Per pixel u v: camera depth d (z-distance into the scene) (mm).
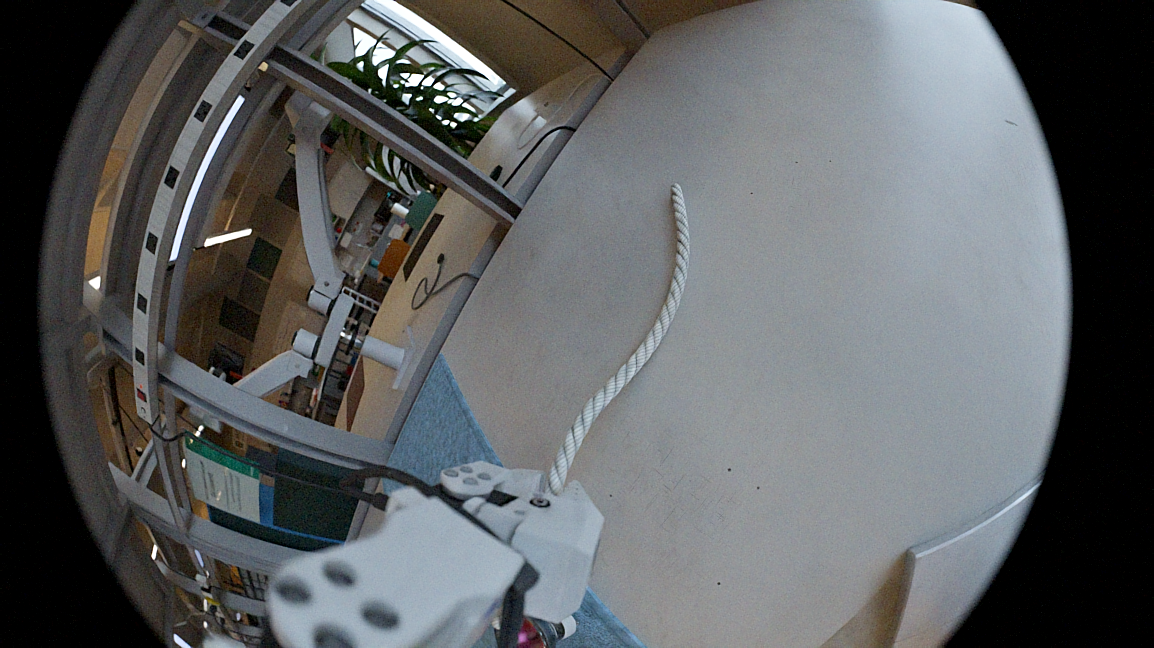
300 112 318
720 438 146
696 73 308
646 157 308
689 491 143
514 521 79
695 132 266
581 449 212
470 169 420
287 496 419
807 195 155
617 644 102
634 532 151
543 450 237
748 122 216
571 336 274
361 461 473
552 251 360
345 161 3748
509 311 371
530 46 1018
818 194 148
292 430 368
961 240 51
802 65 177
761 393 139
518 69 1224
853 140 128
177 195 141
